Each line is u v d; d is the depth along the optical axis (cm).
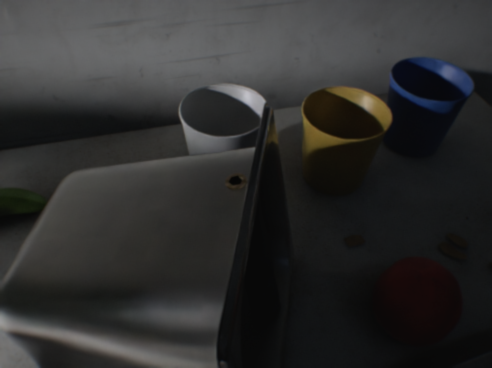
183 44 49.4
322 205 45.5
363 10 52.7
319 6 50.8
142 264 24.4
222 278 22.5
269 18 50.1
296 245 42.0
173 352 22.7
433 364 34.7
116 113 52.9
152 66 50.2
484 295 39.0
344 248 42.0
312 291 38.8
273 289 33.3
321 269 40.3
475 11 57.2
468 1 55.9
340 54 55.9
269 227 37.7
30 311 25.0
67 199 30.1
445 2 55.0
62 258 26.3
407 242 42.7
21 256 27.3
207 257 23.6
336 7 51.5
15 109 49.2
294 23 51.4
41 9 43.1
